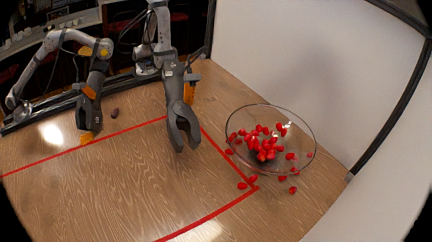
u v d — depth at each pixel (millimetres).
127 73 929
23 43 1419
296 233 457
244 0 815
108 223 419
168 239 422
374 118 511
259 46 847
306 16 610
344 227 207
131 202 485
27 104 628
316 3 556
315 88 685
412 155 145
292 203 535
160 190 531
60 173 492
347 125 609
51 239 317
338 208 378
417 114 216
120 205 470
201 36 2989
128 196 497
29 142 541
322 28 578
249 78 967
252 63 918
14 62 1496
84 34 562
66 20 1982
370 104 514
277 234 457
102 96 807
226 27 978
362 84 522
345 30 511
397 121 414
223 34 1016
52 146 562
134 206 477
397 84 413
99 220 418
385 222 103
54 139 587
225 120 789
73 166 527
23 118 575
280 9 687
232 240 440
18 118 556
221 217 490
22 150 502
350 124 598
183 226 458
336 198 546
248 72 960
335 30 541
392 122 438
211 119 784
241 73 1003
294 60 724
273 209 518
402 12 306
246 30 876
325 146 713
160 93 875
